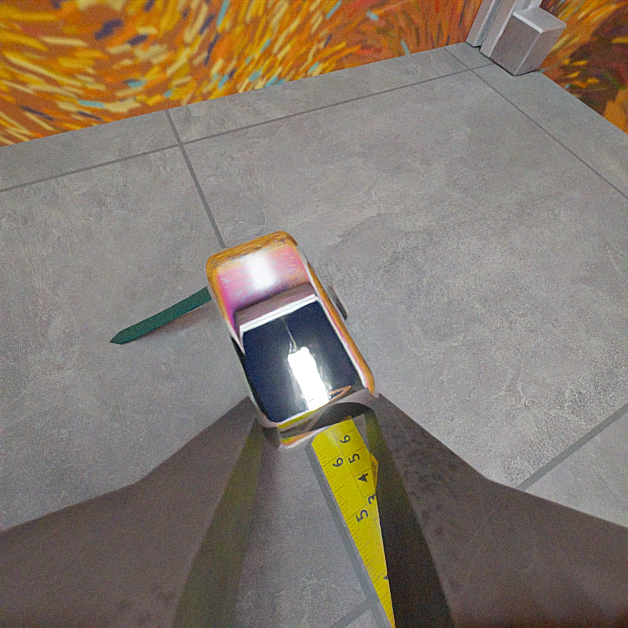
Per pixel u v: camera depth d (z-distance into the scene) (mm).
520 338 149
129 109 205
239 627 97
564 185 201
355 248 168
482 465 122
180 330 141
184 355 136
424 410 131
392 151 208
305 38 218
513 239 178
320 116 222
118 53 177
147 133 203
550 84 259
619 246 179
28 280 149
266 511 111
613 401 137
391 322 149
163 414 125
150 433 121
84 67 175
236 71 215
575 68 244
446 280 162
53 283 149
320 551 107
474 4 256
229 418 66
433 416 130
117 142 197
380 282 159
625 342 151
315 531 110
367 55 252
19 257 155
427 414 130
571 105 246
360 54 248
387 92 240
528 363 143
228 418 66
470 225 181
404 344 144
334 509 113
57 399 125
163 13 171
